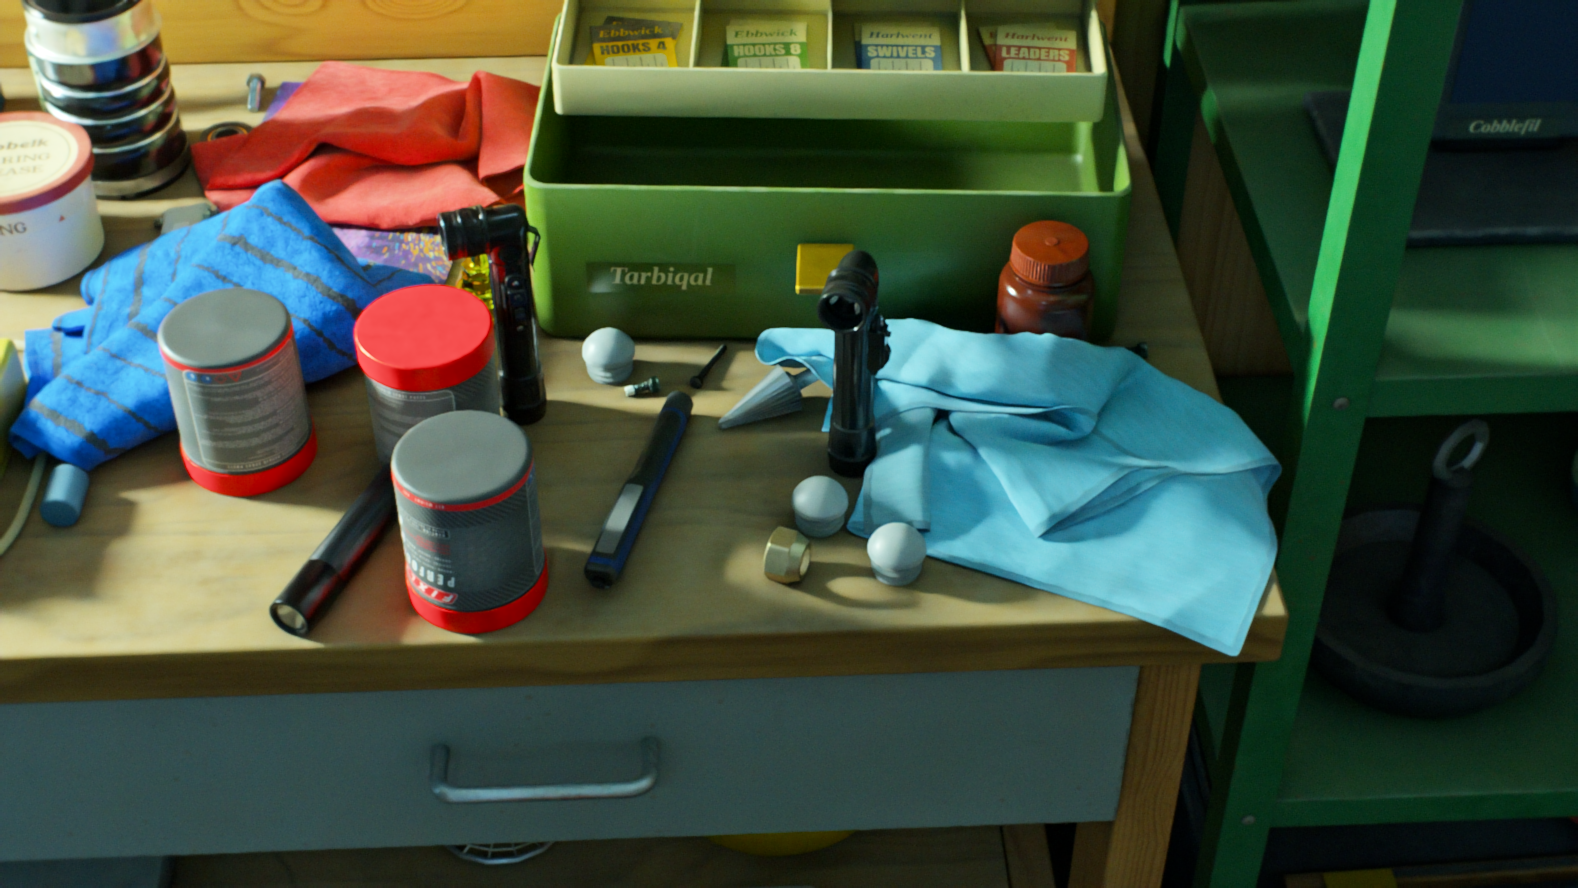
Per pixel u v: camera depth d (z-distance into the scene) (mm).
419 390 1175
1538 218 1351
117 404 1236
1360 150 1145
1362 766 1522
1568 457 1773
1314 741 1540
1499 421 1807
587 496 1230
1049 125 1469
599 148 1487
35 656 1136
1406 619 1581
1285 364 1853
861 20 1379
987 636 1159
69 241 1366
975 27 1373
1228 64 1512
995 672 1211
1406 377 1251
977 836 1853
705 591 1172
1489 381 1254
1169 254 1409
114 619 1155
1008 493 1208
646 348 1332
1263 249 1359
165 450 1259
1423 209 1358
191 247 1326
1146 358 1327
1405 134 1135
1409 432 1796
